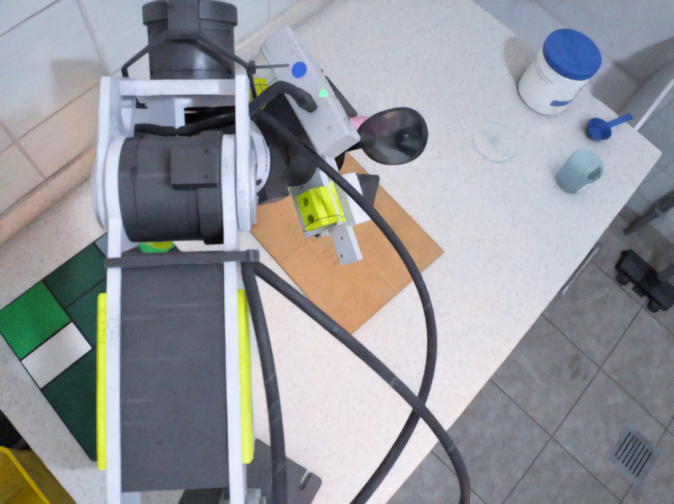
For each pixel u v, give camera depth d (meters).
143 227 0.265
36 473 0.801
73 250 0.761
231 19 0.331
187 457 0.244
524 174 0.890
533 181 0.887
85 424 0.677
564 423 1.642
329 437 0.707
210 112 0.347
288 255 0.789
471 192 0.866
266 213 0.810
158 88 0.288
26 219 0.754
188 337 0.254
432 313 0.342
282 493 0.238
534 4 1.529
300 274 0.781
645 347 1.763
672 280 1.869
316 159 0.353
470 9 1.016
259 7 0.845
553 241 0.850
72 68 0.638
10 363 0.695
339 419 0.717
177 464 0.243
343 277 0.786
